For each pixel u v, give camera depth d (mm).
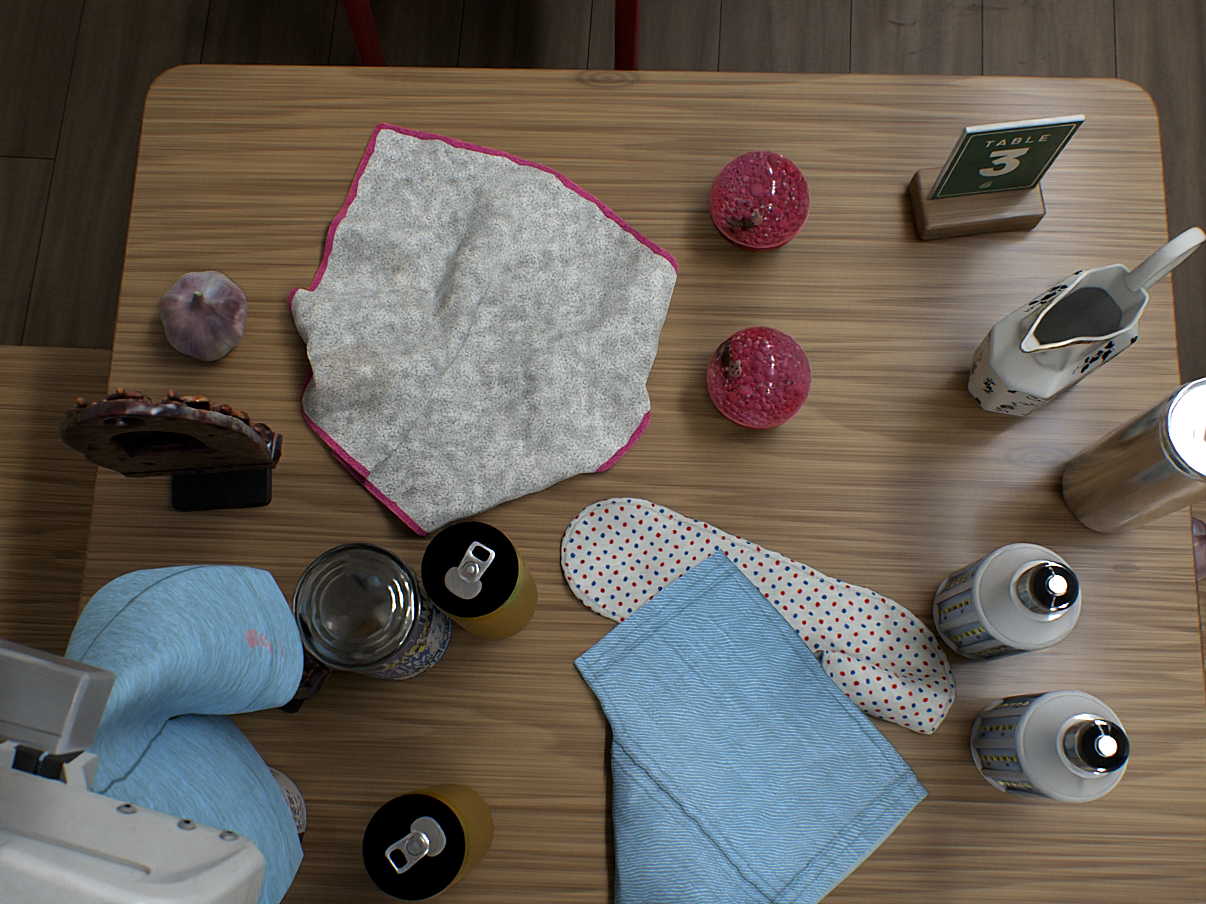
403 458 778
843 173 820
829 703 726
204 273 780
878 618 748
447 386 788
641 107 835
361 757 740
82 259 1632
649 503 763
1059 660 742
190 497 771
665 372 791
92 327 1609
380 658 633
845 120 829
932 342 791
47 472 1093
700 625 747
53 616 1063
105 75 1695
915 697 717
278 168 832
